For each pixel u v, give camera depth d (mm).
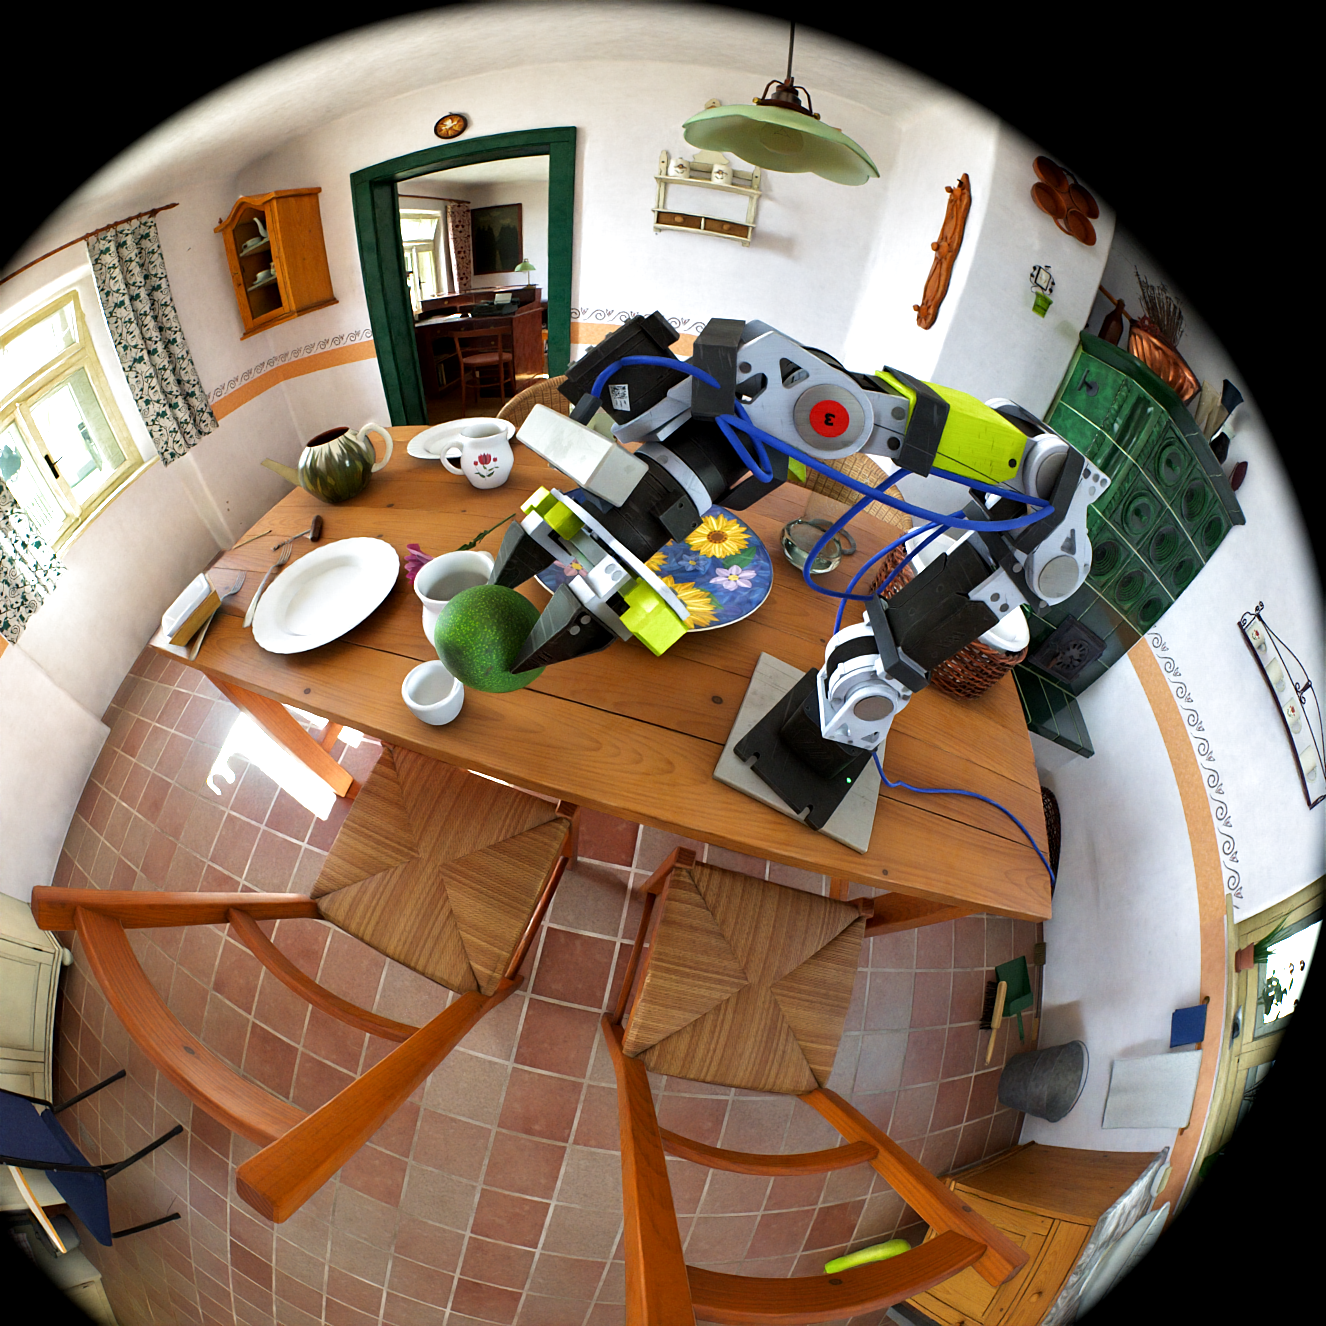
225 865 1077
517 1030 943
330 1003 400
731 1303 112
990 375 545
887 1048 881
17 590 548
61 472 632
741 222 707
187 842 1095
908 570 475
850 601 594
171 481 1334
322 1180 153
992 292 313
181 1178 486
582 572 550
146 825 1101
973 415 112
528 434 196
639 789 434
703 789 436
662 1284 130
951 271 355
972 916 1057
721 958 642
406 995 963
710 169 536
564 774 439
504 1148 779
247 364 1285
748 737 444
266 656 507
